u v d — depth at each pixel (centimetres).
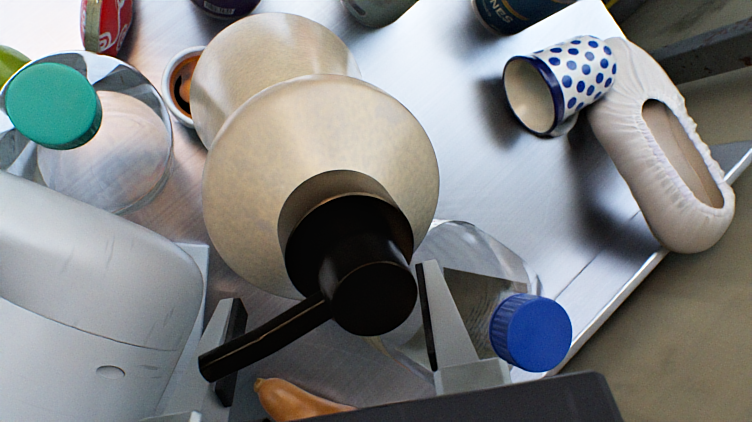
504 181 65.6
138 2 54.5
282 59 21.3
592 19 68.6
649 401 53.2
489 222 65.1
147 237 27.1
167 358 26.9
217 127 21.6
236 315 16.1
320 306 13.3
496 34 65.1
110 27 47.8
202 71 24.4
